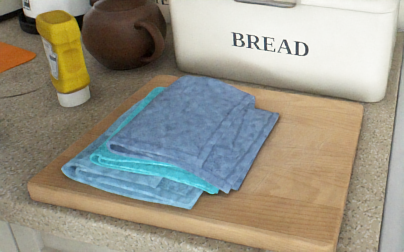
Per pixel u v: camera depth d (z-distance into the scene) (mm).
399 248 416
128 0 688
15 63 708
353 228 425
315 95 659
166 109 505
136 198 422
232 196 432
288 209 419
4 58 723
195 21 662
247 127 509
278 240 387
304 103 600
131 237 411
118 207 415
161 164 443
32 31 819
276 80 668
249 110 545
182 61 699
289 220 406
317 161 487
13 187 456
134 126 470
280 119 561
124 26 662
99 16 662
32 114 580
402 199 477
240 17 640
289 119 562
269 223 402
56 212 428
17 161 493
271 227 398
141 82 673
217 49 673
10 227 532
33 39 803
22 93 628
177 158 438
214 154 459
